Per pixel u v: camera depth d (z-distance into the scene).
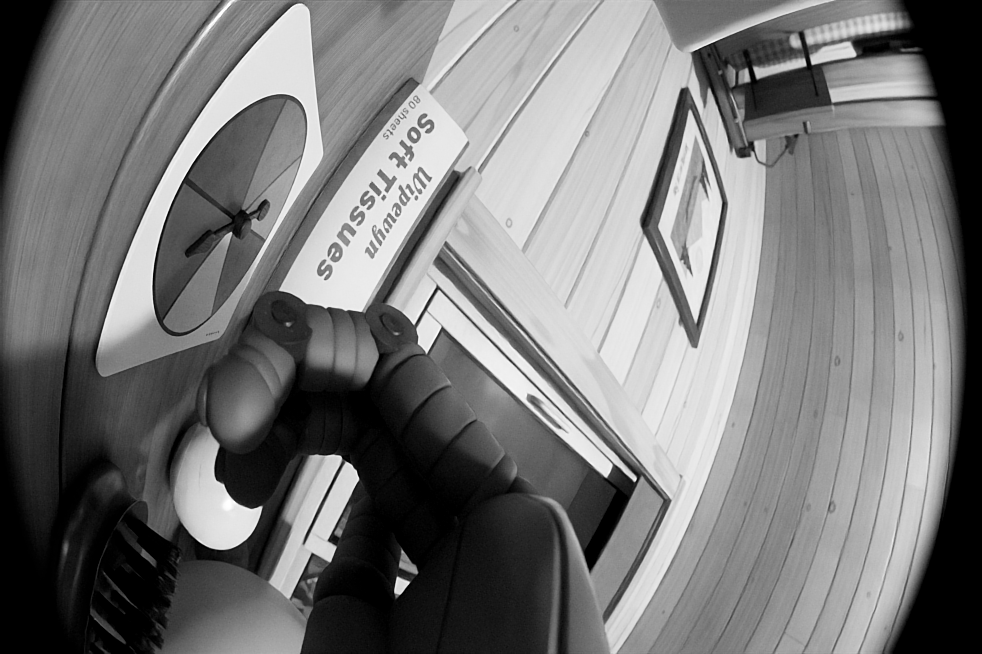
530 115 0.439
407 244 0.365
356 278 0.196
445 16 0.170
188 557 0.178
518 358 0.540
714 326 0.805
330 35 0.076
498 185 0.425
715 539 0.788
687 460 0.805
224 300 0.104
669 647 0.685
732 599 0.597
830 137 0.755
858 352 0.475
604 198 0.519
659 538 0.754
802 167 0.952
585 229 0.502
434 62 0.367
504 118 0.420
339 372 0.061
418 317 0.476
